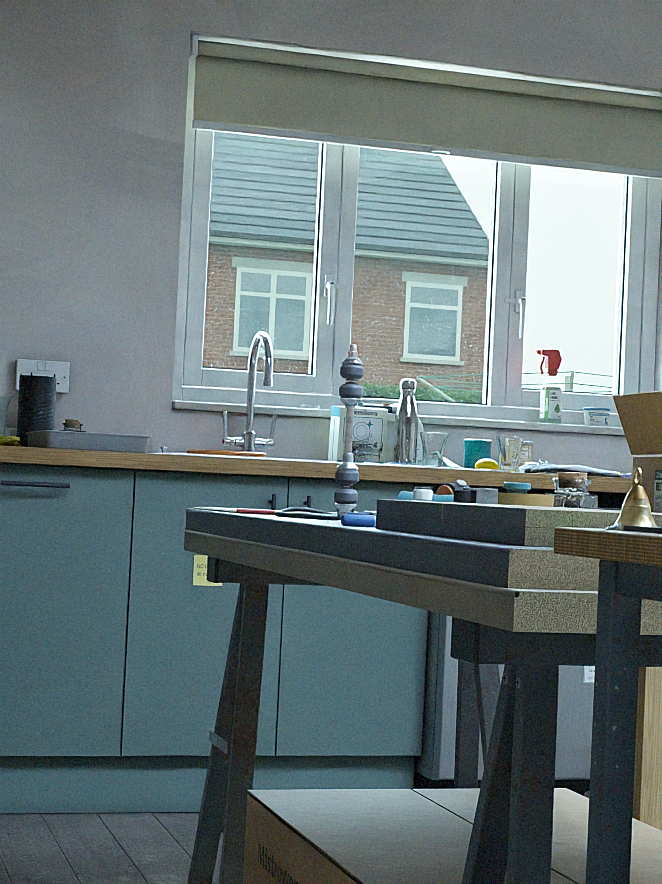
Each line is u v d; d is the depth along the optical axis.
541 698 1.699
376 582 1.941
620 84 5.224
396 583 1.872
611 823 1.437
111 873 3.568
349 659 4.337
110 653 4.161
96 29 4.754
